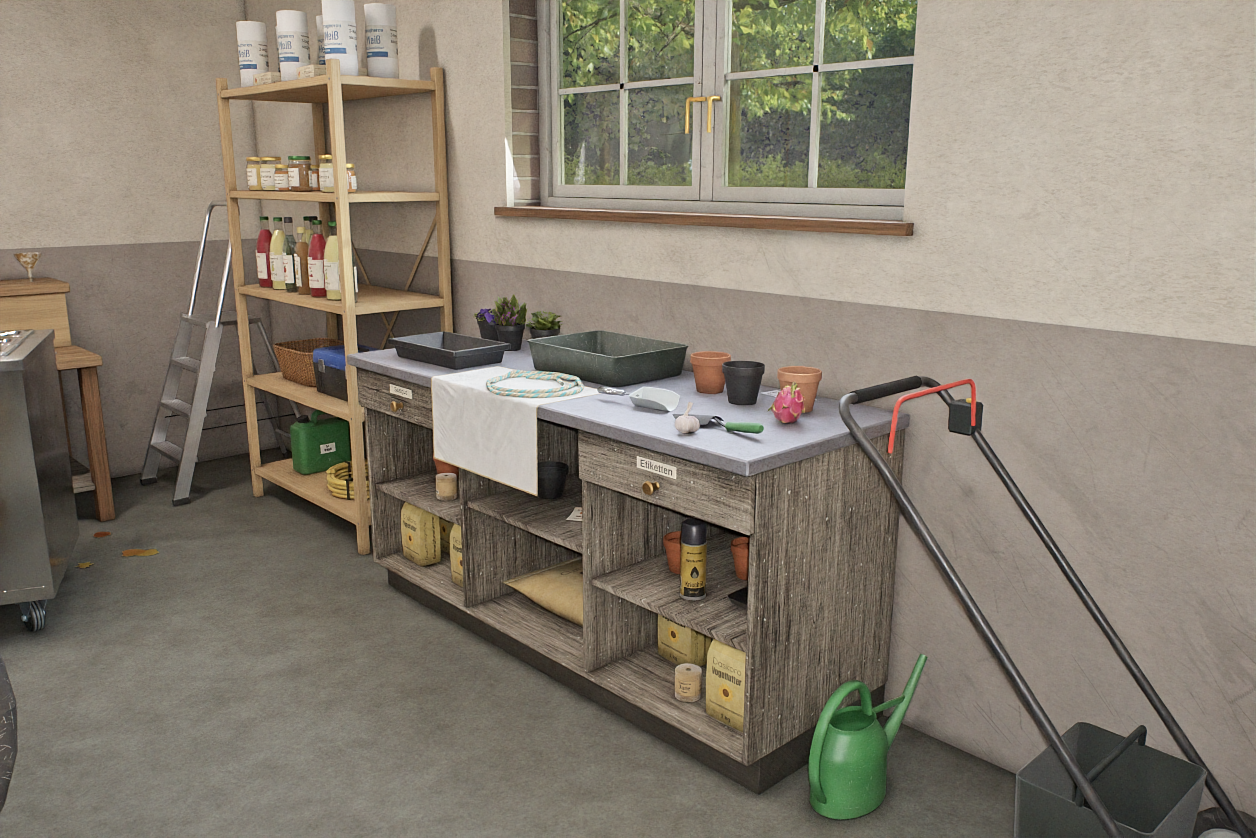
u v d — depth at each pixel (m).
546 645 2.833
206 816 2.265
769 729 2.319
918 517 1.916
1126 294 2.065
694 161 3.096
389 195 3.631
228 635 3.154
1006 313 2.261
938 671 2.545
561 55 3.498
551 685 2.849
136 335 4.743
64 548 3.309
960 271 2.326
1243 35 1.840
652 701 2.533
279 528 4.108
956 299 2.345
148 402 4.835
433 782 2.393
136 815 2.268
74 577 3.605
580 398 2.648
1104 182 2.061
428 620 3.263
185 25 4.651
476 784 2.386
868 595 2.518
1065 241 2.138
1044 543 2.122
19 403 2.922
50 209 4.407
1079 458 2.190
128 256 4.658
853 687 2.247
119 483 4.701
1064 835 1.846
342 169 3.486
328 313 4.594
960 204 2.299
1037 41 2.113
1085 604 2.078
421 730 2.617
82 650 3.053
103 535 4.018
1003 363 2.283
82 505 4.388
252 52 4.001
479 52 3.525
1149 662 2.150
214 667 2.949
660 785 2.383
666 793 2.352
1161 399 2.046
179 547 3.897
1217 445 1.983
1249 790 2.043
